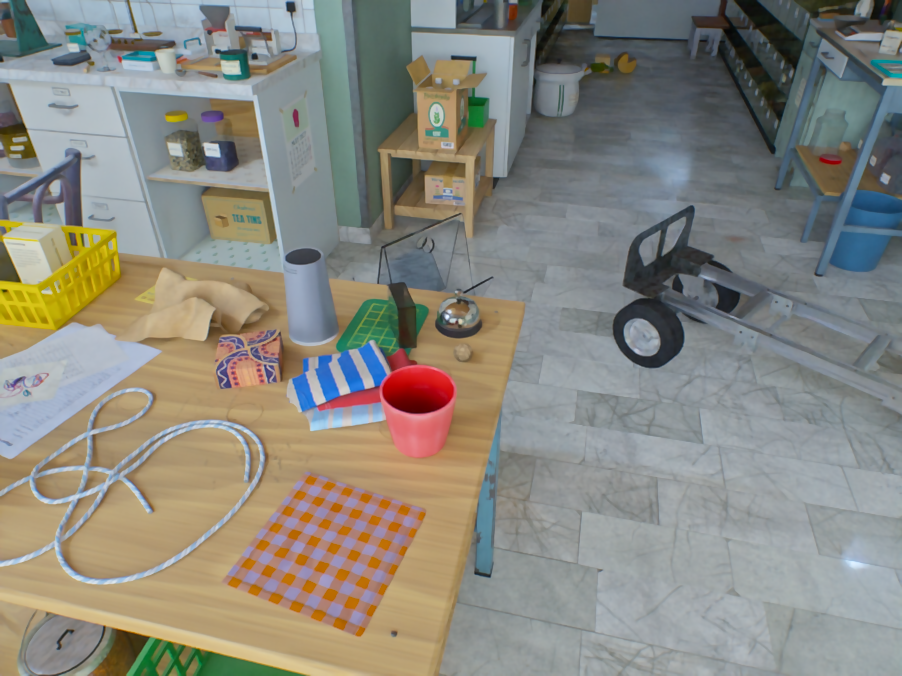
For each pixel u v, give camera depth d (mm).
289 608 713
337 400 973
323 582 740
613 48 7009
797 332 2548
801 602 1590
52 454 900
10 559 768
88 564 762
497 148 3610
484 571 1636
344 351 1079
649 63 6413
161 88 2281
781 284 2855
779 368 2358
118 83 2309
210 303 1122
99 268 1252
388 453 909
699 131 4636
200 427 948
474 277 2909
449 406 851
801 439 2056
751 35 5324
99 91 2380
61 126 2504
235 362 1021
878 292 2797
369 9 2770
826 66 3165
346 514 820
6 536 795
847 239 2888
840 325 2151
